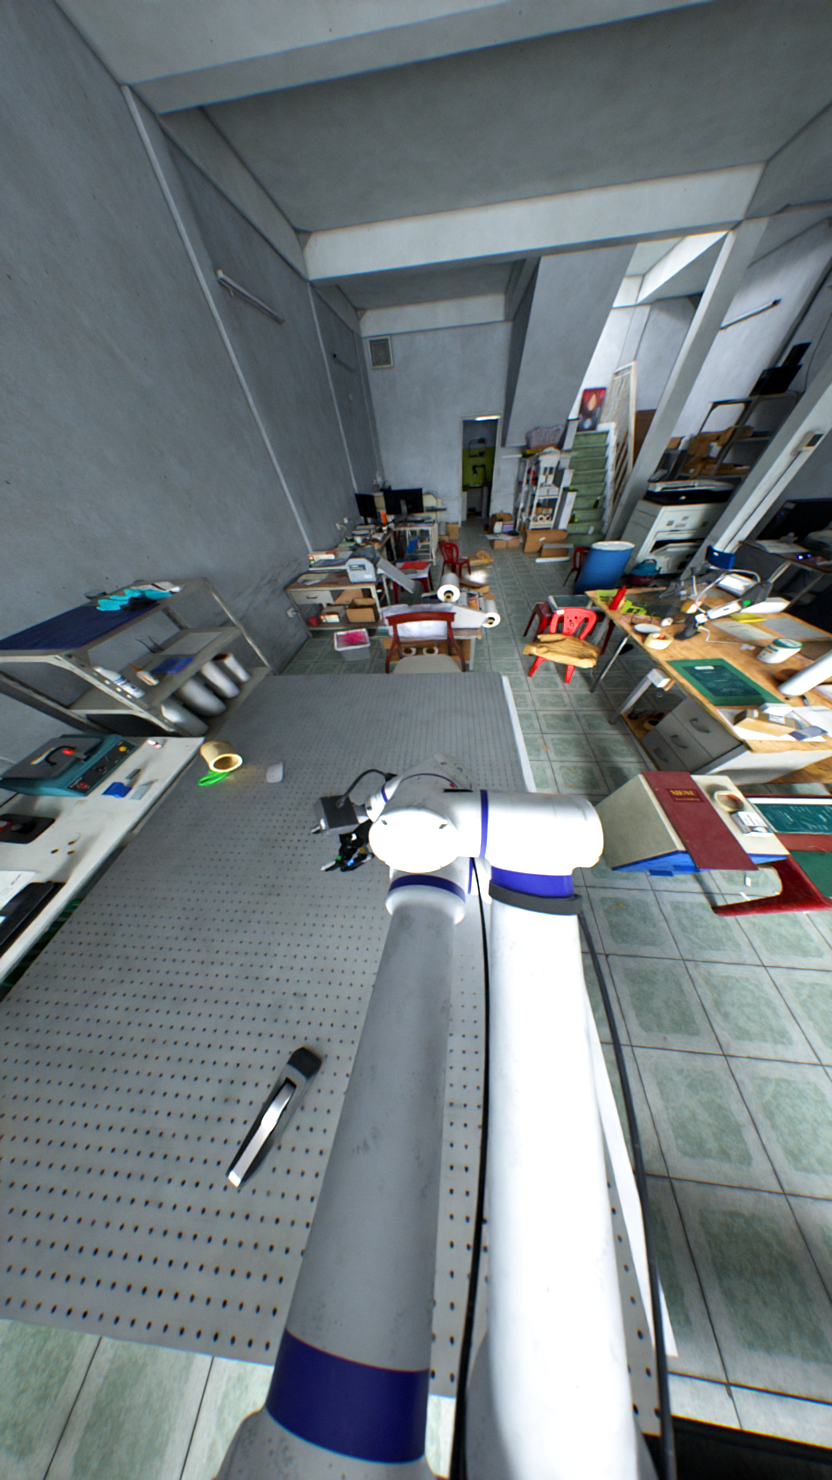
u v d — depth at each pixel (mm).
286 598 3100
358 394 5248
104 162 1485
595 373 5426
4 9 1156
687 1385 677
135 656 1650
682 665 1590
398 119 2140
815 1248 780
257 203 2528
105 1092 582
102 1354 738
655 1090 982
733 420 4076
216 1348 408
